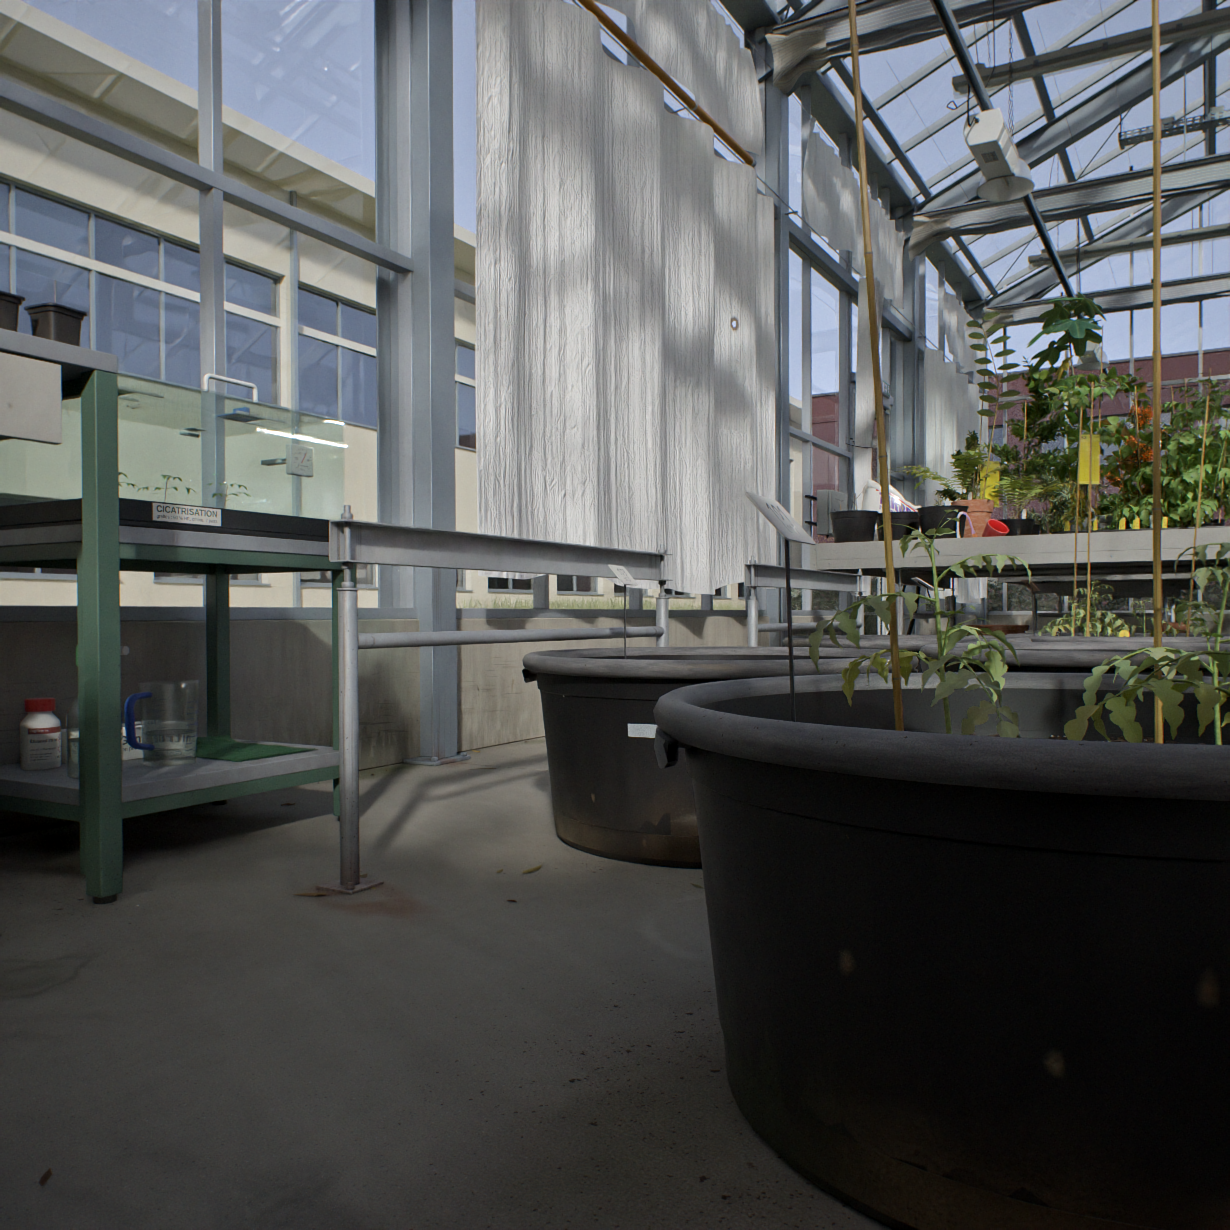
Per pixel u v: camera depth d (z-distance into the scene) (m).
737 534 5.081
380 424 3.312
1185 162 7.220
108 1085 1.017
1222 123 7.623
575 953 1.408
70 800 1.821
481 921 1.557
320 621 2.938
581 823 1.997
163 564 2.411
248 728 2.719
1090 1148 0.676
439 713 3.235
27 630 2.212
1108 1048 0.665
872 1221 0.783
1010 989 0.688
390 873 1.850
